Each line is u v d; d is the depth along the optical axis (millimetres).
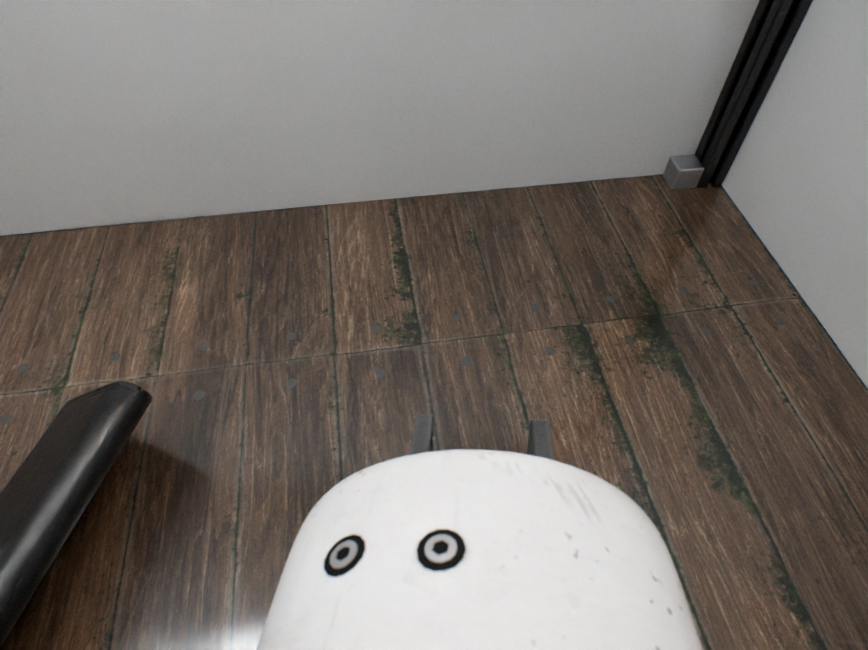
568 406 453
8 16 411
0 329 487
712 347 493
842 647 351
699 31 513
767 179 558
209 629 349
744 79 529
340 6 445
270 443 427
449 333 495
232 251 551
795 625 358
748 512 403
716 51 531
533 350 486
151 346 479
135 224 571
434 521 90
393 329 497
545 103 545
